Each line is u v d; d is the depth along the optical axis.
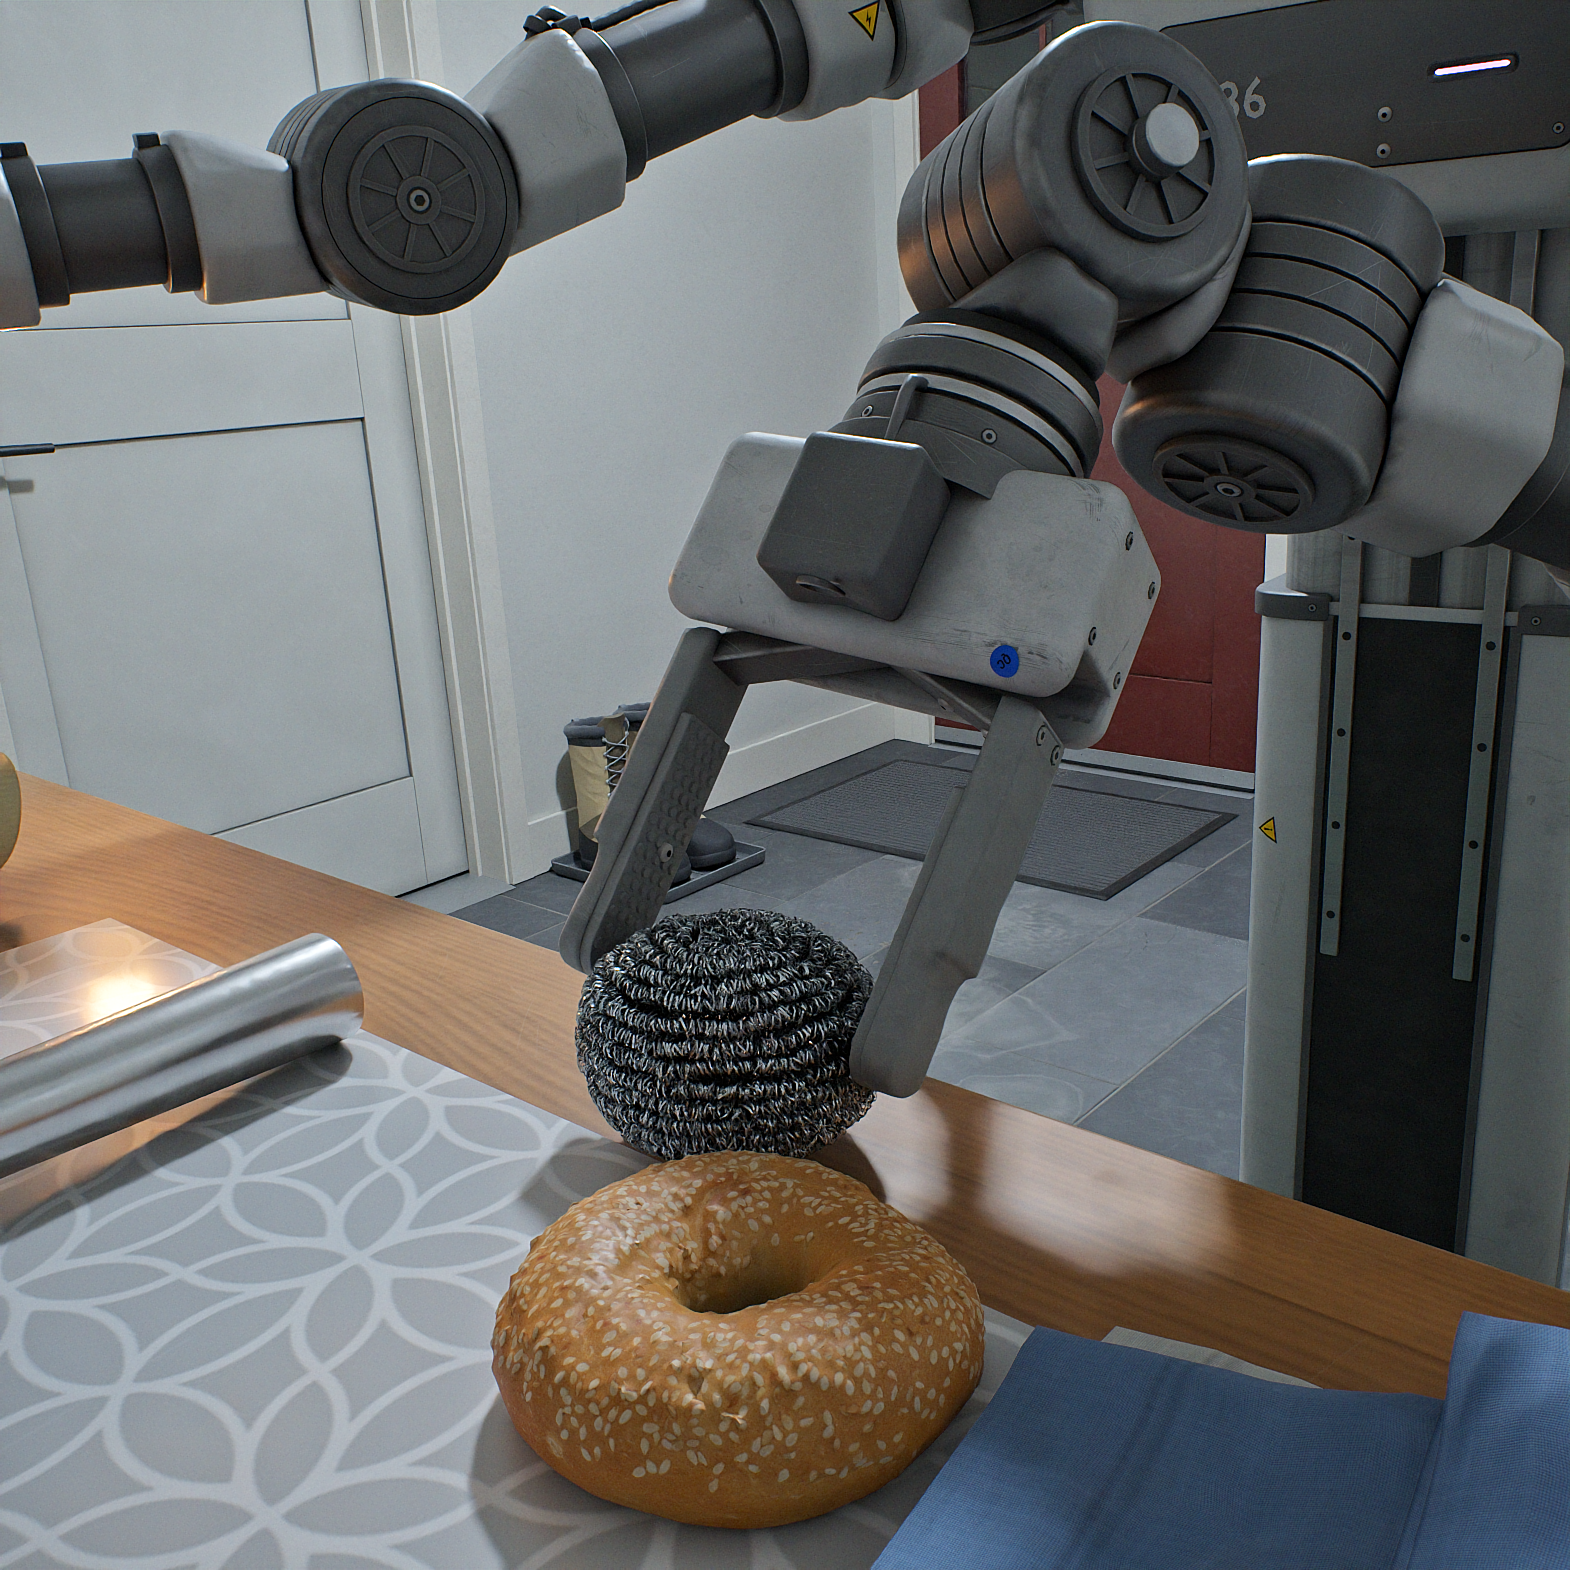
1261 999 1.001
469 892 3.130
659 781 0.371
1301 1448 0.229
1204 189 0.367
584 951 0.364
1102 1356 0.252
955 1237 0.321
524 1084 0.399
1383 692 0.894
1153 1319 0.291
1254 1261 0.307
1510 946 0.891
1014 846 0.340
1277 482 0.405
